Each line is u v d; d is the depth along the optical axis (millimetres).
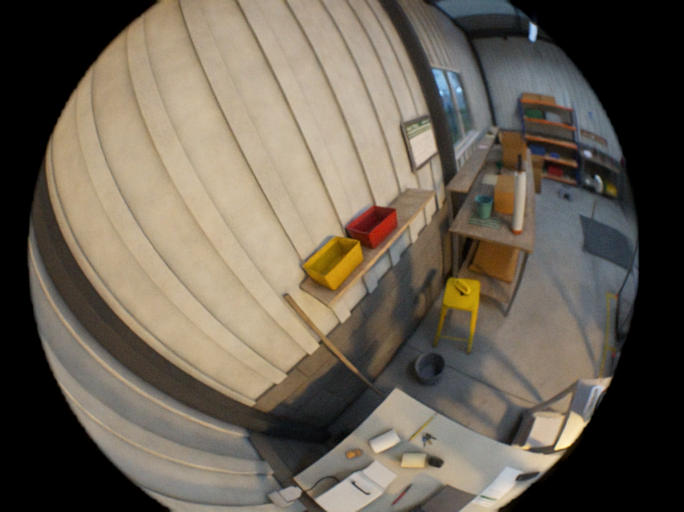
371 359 1495
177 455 250
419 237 1485
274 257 811
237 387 809
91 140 222
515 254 1722
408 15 900
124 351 362
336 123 831
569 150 1917
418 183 1355
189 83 409
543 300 1366
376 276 1274
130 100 286
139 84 271
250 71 525
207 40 346
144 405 330
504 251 1831
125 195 395
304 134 731
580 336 789
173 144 448
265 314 840
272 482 452
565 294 1207
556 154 2204
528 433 505
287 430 943
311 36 575
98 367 236
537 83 1602
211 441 470
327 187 865
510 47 1424
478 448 397
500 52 1749
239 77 512
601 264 947
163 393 463
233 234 684
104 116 232
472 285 1333
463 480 299
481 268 1834
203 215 580
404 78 1043
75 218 258
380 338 1483
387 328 1510
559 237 1702
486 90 2752
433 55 1238
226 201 639
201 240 611
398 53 922
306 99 707
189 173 513
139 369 398
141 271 480
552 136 2154
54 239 155
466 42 1951
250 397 869
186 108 443
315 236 915
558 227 1812
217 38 376
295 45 575
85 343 223
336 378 1263
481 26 1397
